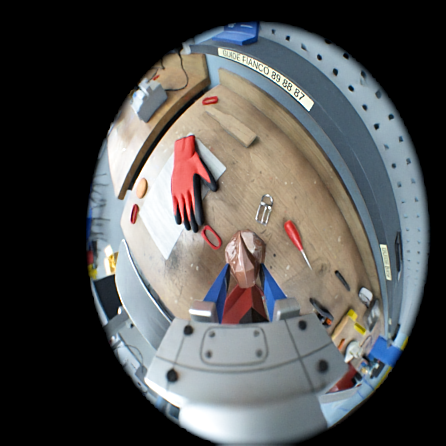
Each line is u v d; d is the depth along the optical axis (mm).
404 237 121
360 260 340
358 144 94
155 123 217
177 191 223
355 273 338
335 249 316
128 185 241
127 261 91
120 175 200
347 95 88
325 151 236
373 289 353
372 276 322
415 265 93
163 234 245
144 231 236
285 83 80
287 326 56
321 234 306
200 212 240
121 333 320
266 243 286
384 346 396
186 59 146
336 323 337
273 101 214
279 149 281
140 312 92
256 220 276
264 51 72
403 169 70
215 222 268
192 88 232
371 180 98
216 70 204
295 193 291
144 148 233
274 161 281
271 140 277
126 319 411
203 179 238
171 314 1078
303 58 80
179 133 239
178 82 212
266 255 287
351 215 280
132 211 220
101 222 757
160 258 248
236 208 273
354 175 102
